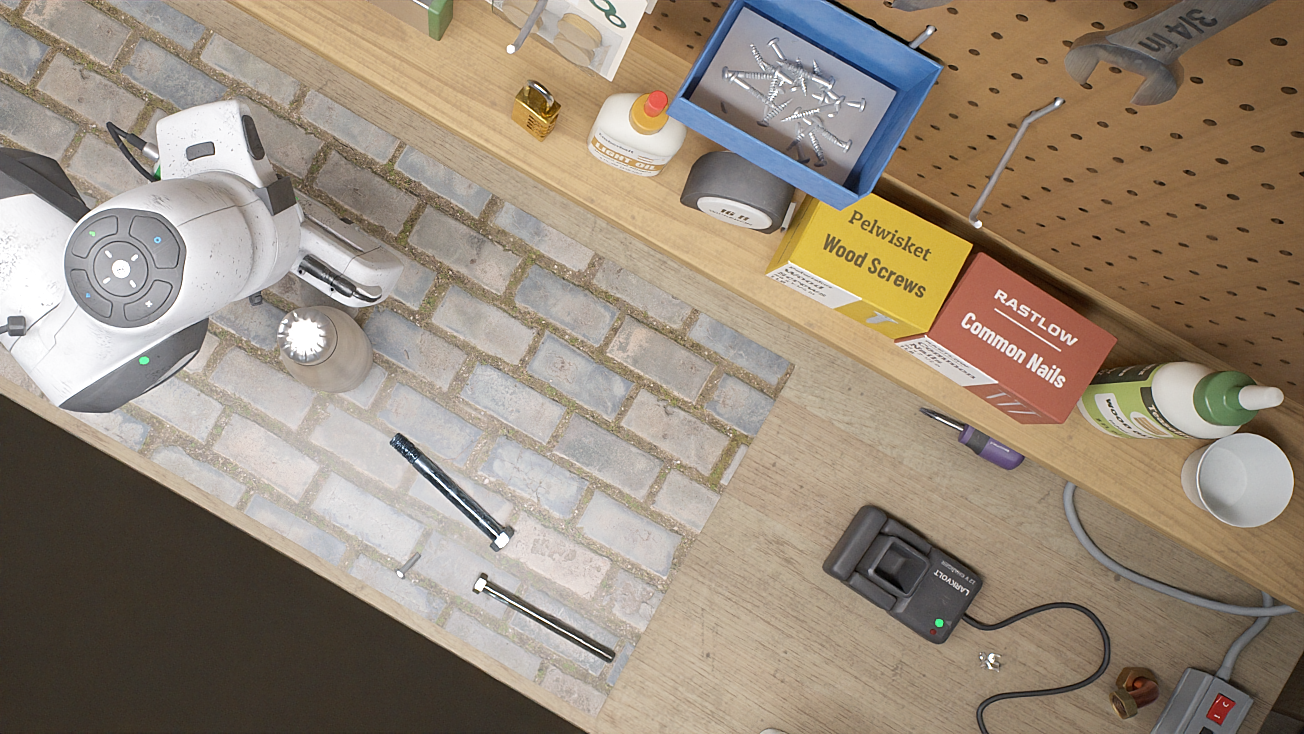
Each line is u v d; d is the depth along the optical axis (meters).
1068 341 0.802
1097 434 0.857
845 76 0.675
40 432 0.185
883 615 1.125
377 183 1.139
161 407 1.130
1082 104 0.607
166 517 0.183
